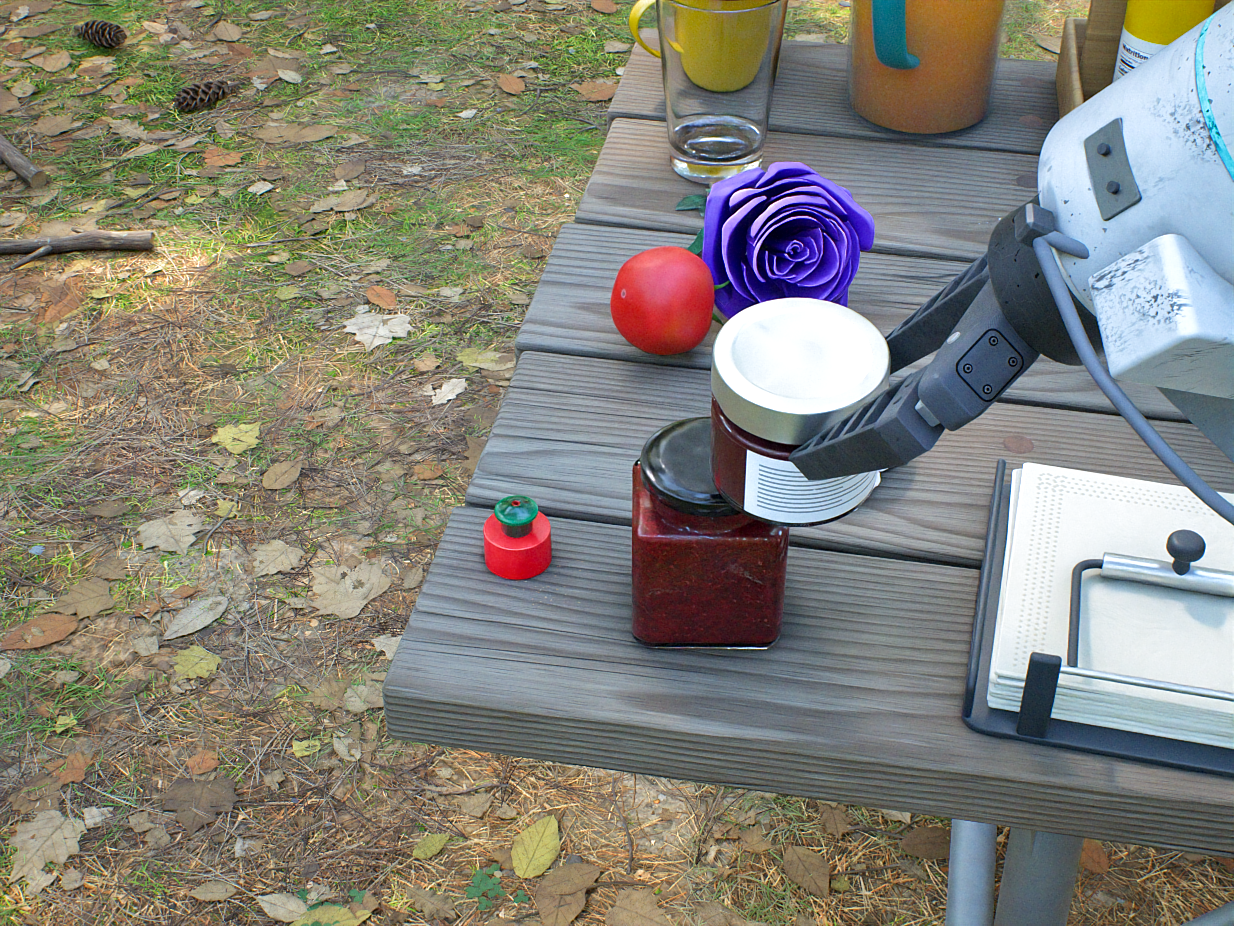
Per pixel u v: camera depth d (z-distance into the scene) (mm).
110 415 2299
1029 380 1085
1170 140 584
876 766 861
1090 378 1086
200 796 1818
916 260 1186
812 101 1352
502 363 2380
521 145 2823
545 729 888
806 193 1085
